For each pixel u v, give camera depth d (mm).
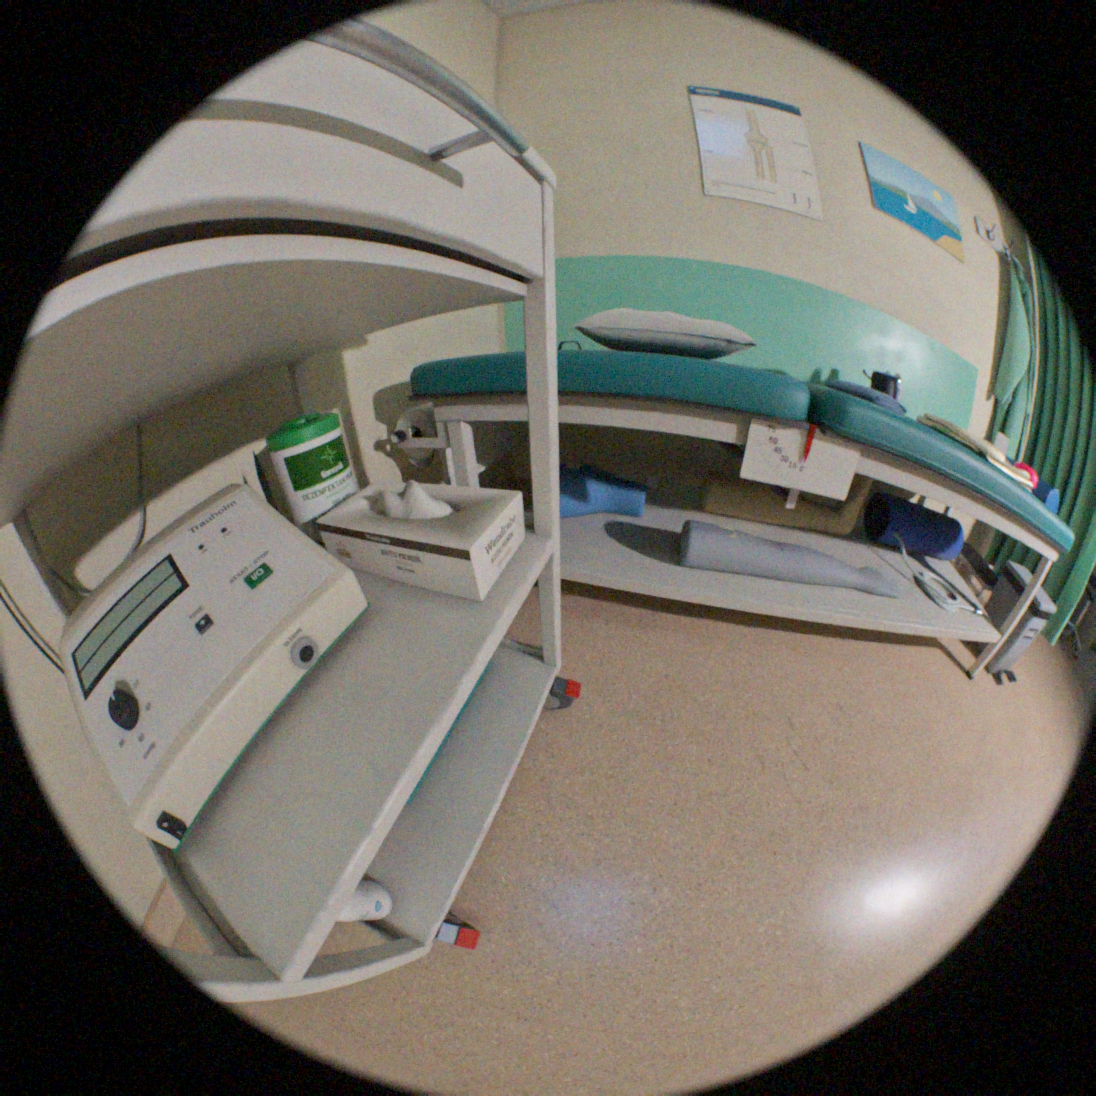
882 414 277
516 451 1320
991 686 302
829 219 405
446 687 214
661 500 932
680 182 538
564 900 293
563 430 1206
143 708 74
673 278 767
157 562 141
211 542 187
